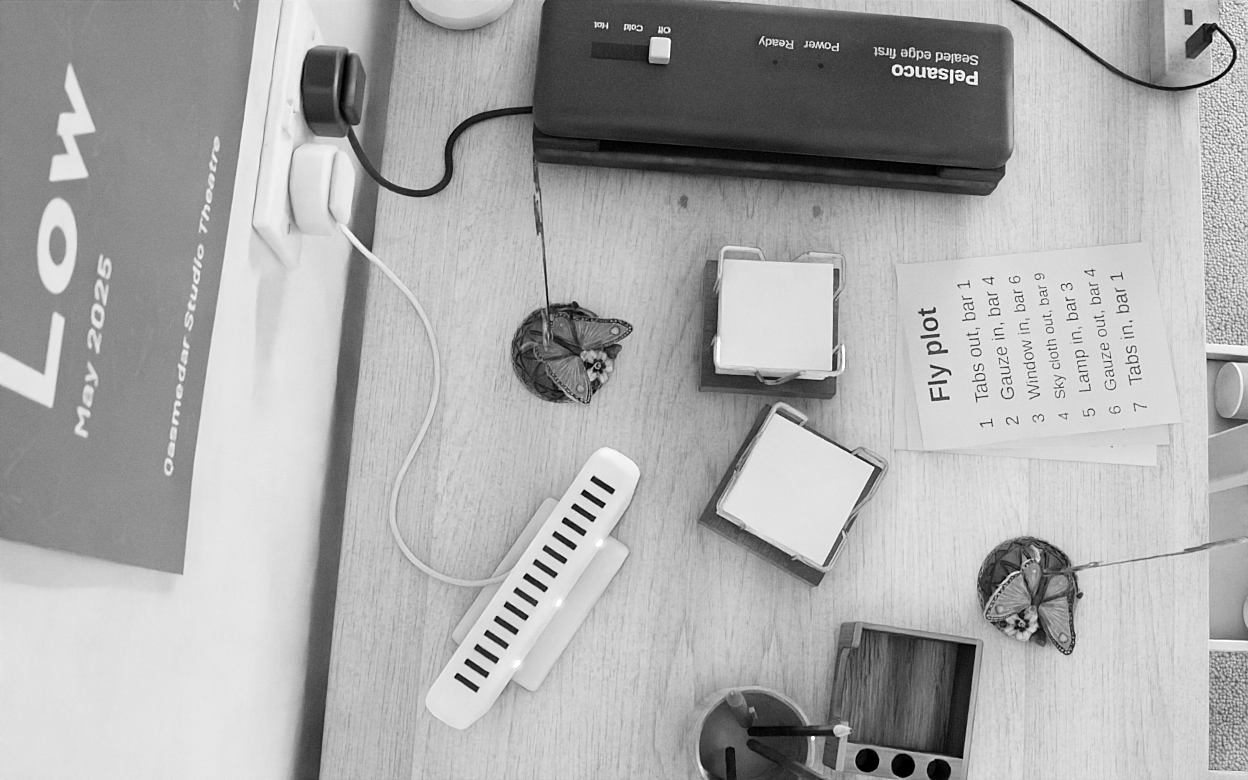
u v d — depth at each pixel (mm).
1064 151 984
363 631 901
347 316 971
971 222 971
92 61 453
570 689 898
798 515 873
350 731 888
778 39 913
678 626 909
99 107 463
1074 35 1002
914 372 945
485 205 960
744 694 895
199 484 631
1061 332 954
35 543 432
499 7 970
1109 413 944
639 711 897
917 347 948
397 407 930
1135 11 1008
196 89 569
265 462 757
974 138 904
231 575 699
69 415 455
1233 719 1640
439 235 955
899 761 884
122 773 544
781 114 902
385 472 921
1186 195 981
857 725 894
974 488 934
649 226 961
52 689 465
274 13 703
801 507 874
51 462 442
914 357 947
